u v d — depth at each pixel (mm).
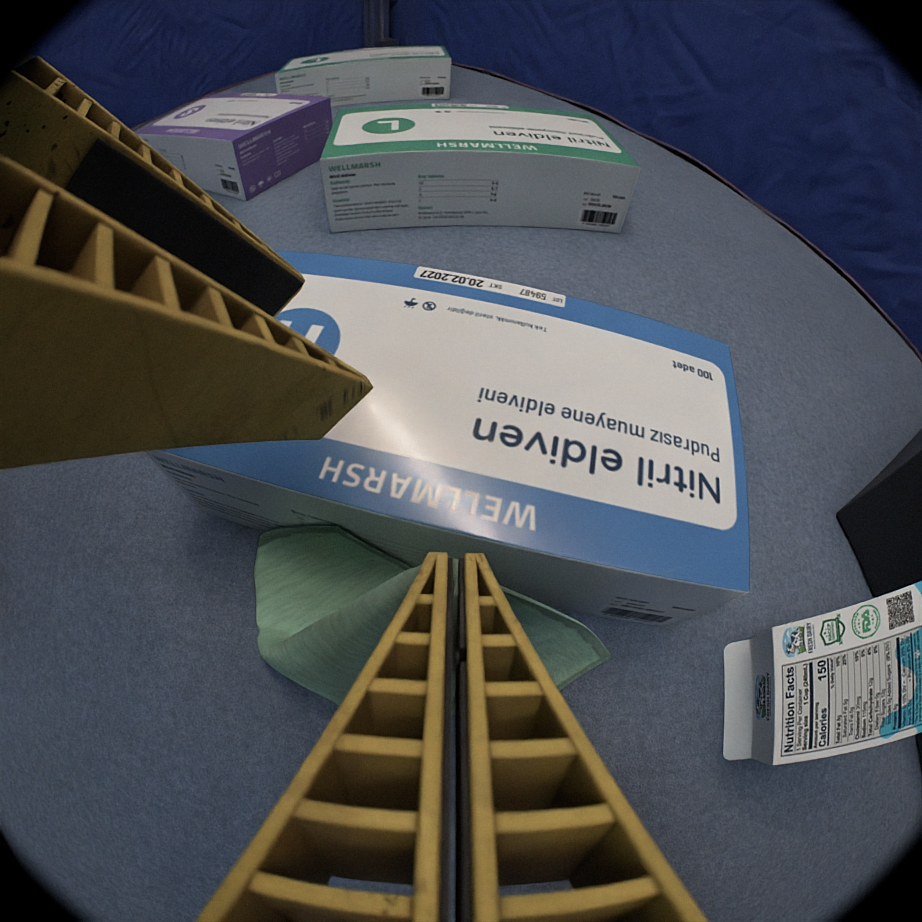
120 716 156
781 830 137
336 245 315
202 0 402
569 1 393
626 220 356
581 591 168
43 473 214
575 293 299
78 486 212
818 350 300
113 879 106
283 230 326
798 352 295
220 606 190
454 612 85
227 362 59
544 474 154
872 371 299
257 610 188
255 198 355
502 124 304
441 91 489
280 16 528
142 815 132
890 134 216
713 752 165
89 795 130
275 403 79
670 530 146
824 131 284
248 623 188
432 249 315
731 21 272
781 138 334
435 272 201
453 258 310
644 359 182
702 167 867
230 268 99
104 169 57
